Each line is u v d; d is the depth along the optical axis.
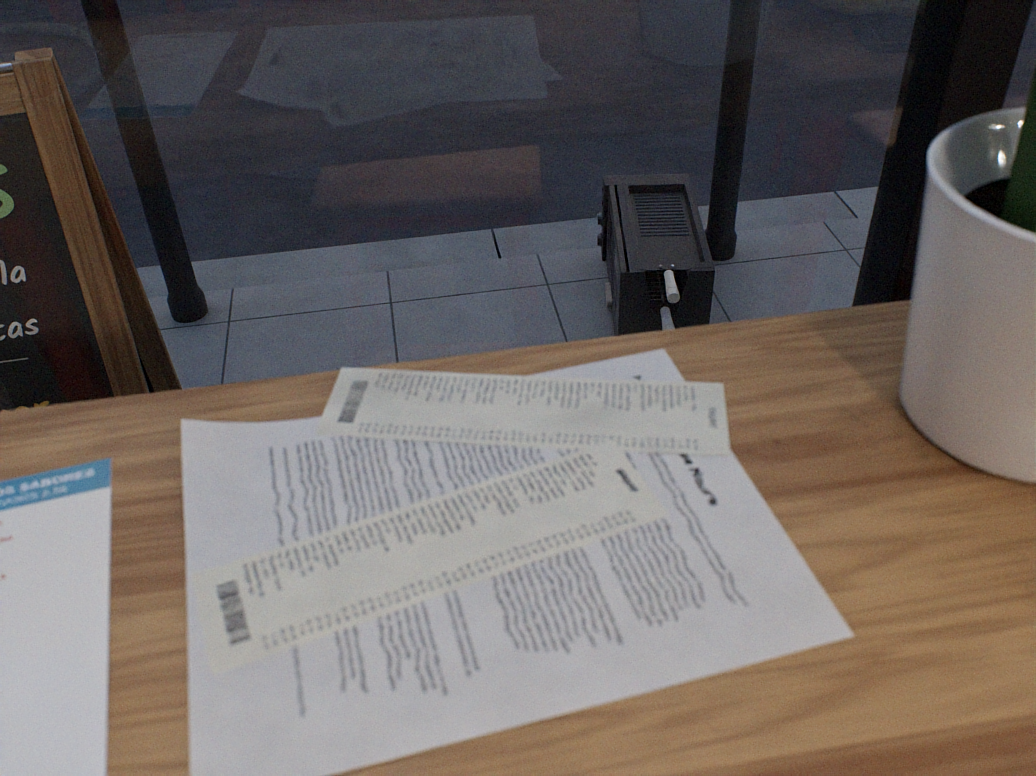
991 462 0.492
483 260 2.625
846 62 3.873
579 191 3.130
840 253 2.594
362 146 3.432
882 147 3.299
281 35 4.313
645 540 0.473
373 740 0.395
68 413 0.561
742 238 2.668
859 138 3.356
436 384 0.569
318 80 3.905
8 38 4.396
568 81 3.817
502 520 0.484
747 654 0.421
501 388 0.564
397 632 0.435
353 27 4.362
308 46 4.199
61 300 1.357
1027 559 0.457
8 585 0.463
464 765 0.386
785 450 0.519
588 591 0.450
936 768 0.379
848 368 0.570
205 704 0.410
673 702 0.405
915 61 0.729
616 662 0.420
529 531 0.478
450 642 0.430
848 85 3.701
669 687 0.411
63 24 4.517
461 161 3.319
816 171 3.183
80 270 1.342
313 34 4.310
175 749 0.396
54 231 1.321
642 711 0.402
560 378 0.569
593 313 2.419
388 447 0.530
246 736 0.398
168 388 1.824
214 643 0.433
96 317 1.372
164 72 4.023
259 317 2.453
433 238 2.725
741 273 2.536
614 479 0.504
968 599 0.440
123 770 0.389
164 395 0.571
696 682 0.412
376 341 2.359
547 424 0.539
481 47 4.125
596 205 3.057
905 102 0.750
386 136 3.488
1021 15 0.670
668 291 2.056
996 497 0.488
